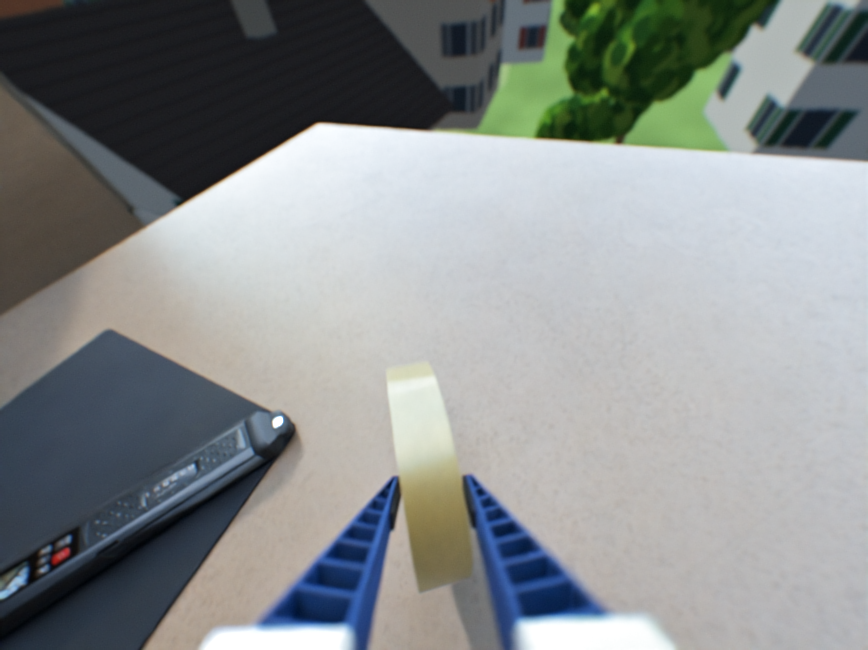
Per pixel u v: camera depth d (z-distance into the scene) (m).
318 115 9.706
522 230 0.451
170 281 0.465
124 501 0.235
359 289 0.408
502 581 0.072
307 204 0.571
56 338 0.412
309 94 9.354
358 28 8.338
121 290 0.464
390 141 0.721
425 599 0.207
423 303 0.380
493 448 0.263
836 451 0.235
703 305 0.333
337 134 0.788
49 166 0.605
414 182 0.580
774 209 0.420
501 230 0.457
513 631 0.062
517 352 0.321
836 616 0.182
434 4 7.868
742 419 0.256
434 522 0.115
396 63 8.859
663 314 0.331
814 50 5.949
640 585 0.200
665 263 0.378
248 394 0.324
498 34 8.030
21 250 0.607
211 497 0.253
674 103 7.498
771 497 0.221
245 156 10.045
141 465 0.284
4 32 6.953
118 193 2.203
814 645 0.176
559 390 0.290
